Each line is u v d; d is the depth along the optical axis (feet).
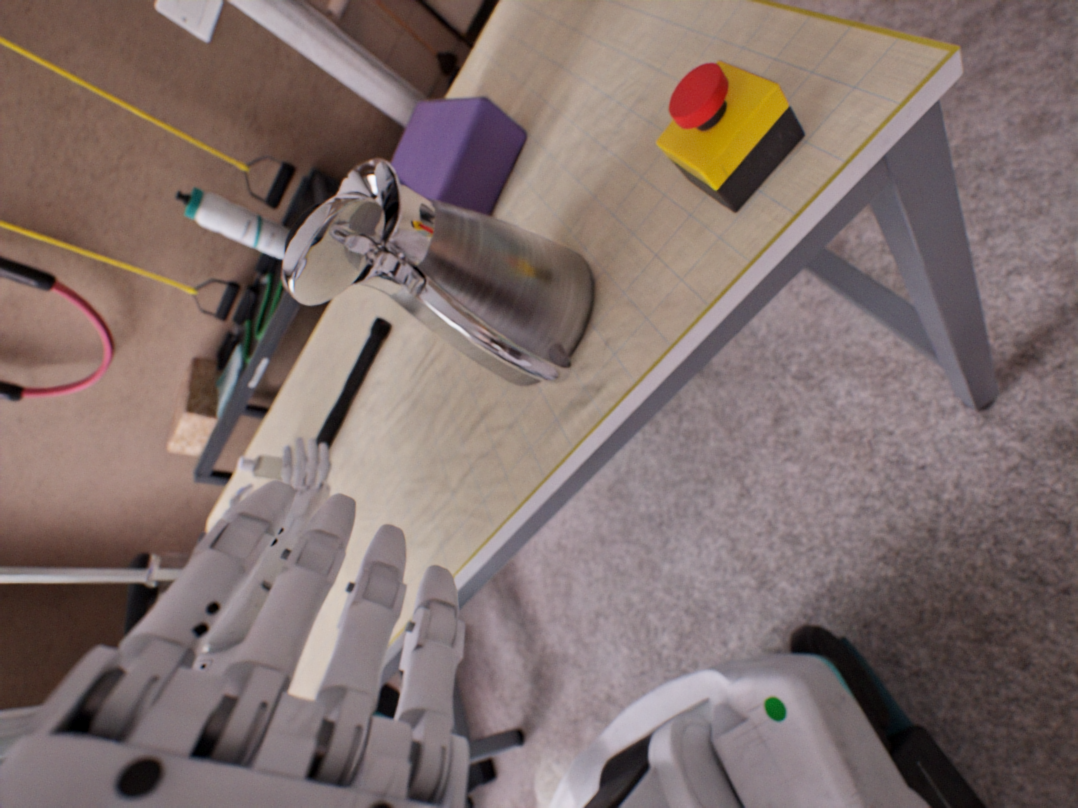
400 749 0.345
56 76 3.043
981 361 2.291
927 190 1.278
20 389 3.996
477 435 1.789
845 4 4.104
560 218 1.750
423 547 1.861
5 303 3.732
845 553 3.167
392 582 0.478
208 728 0.304
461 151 1.911
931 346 2.490
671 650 3.826
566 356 1.436
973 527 2.764
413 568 1.875
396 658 2.054
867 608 3.017
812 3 4.333
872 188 1.192
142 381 4.548
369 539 2.174
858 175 1.098
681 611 3.845
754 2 1.359
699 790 2.065
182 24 3.084
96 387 4.422
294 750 0.303
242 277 4.271
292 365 5.042
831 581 3.184
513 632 5.050
